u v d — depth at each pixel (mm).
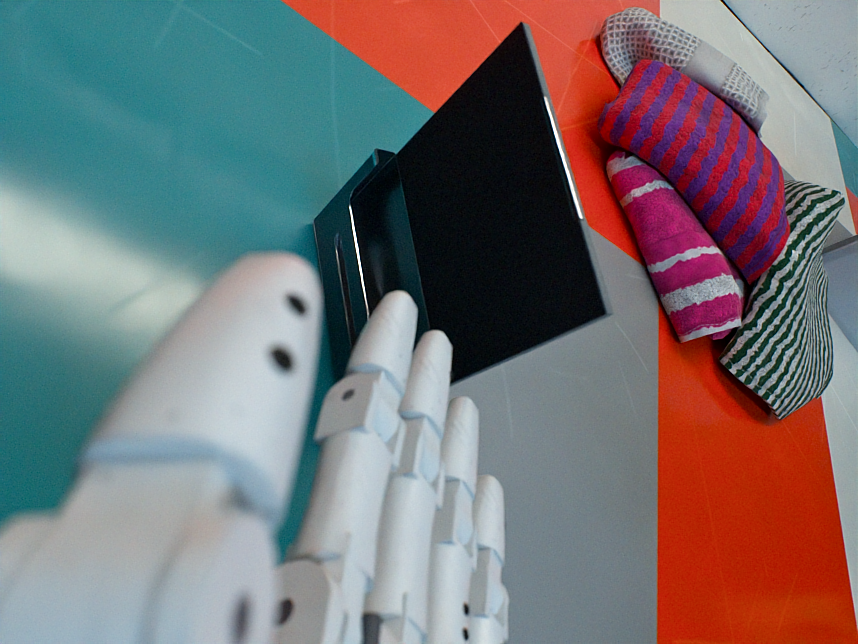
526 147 188
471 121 211
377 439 114
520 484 307
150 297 234
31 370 203
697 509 382
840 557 462
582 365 368
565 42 500
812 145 786
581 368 366
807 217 436
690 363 437
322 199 299
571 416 346
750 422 456
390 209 250
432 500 129
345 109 329
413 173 239
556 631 288
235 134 283
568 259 174
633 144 435
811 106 847
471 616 140
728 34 749
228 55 297
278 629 83
